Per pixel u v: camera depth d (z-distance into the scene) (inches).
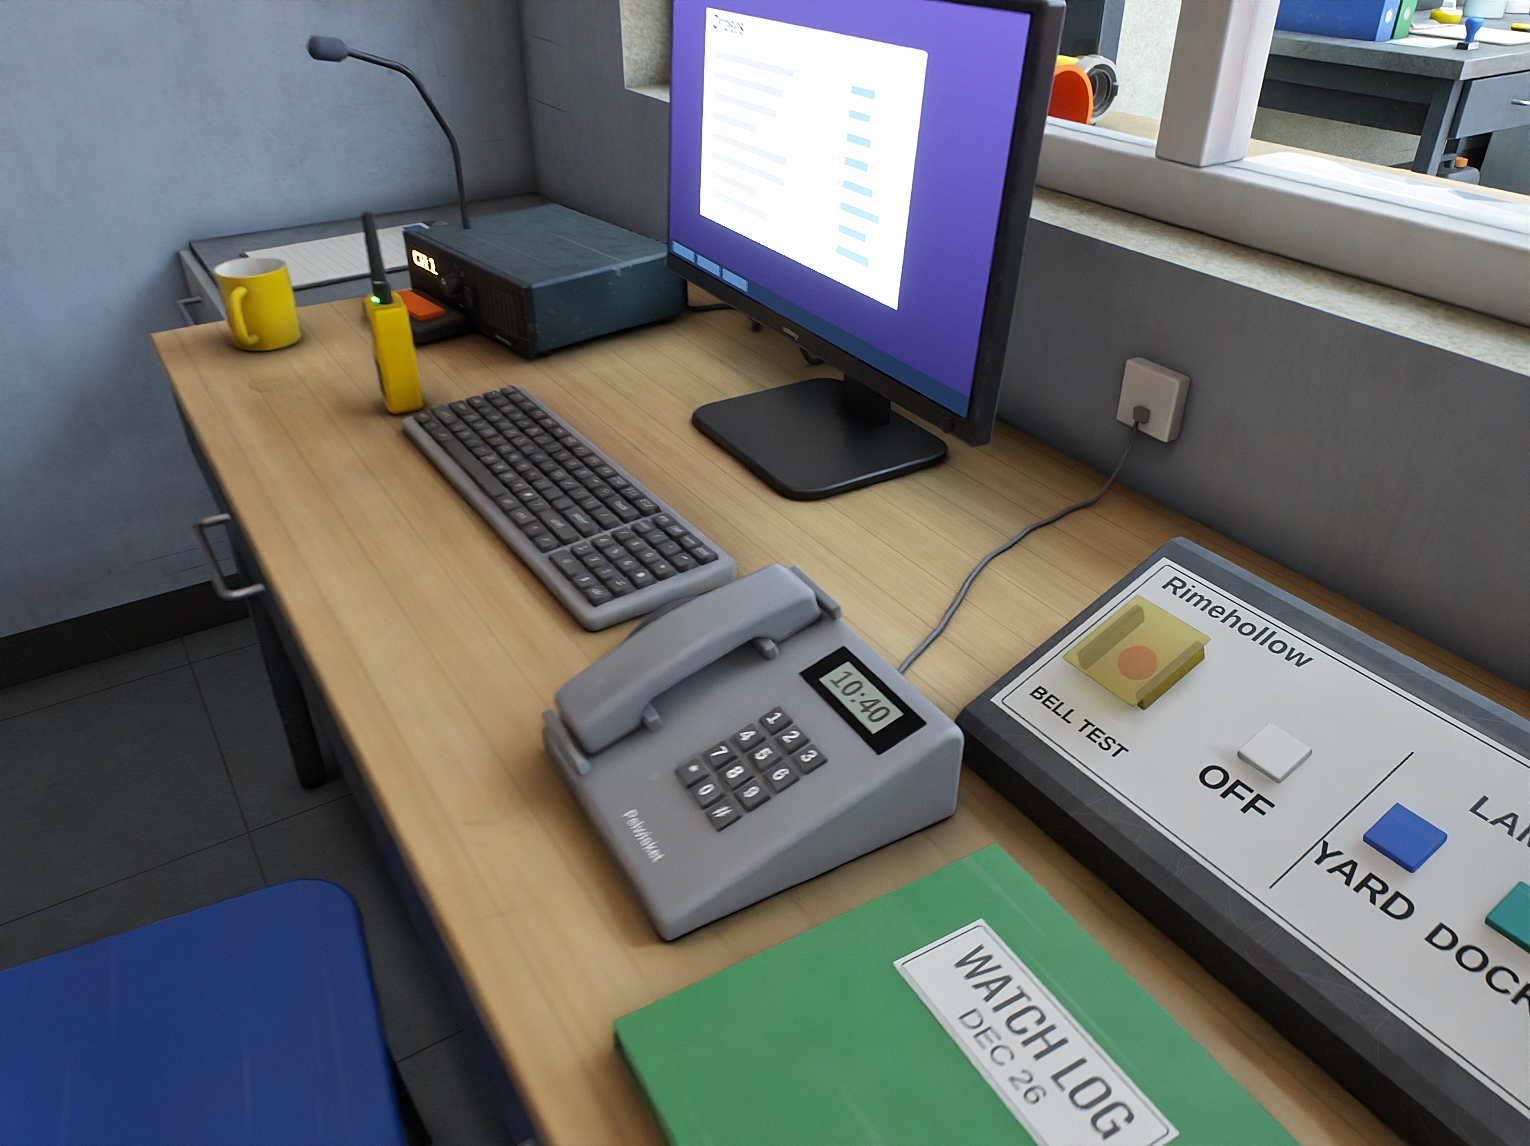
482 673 32.35
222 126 70.65
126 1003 35.84
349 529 39.33
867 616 34.78
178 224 71.75
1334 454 35.03
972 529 39.31
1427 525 33.15
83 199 68.41
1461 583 32.79
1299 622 27.50
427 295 57.65
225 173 71.90
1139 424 40.42
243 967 37.01
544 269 52.59
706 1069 20.87
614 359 52.75
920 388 36.42
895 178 35.30
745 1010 21.95
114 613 80.42
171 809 68.59
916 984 22.43
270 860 65.08
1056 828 26.56
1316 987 21.67
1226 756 25.61
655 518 38.02
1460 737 24.20
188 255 70.71
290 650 39.77
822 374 51.20
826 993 22.28
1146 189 42.35
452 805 27.83
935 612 34.97
